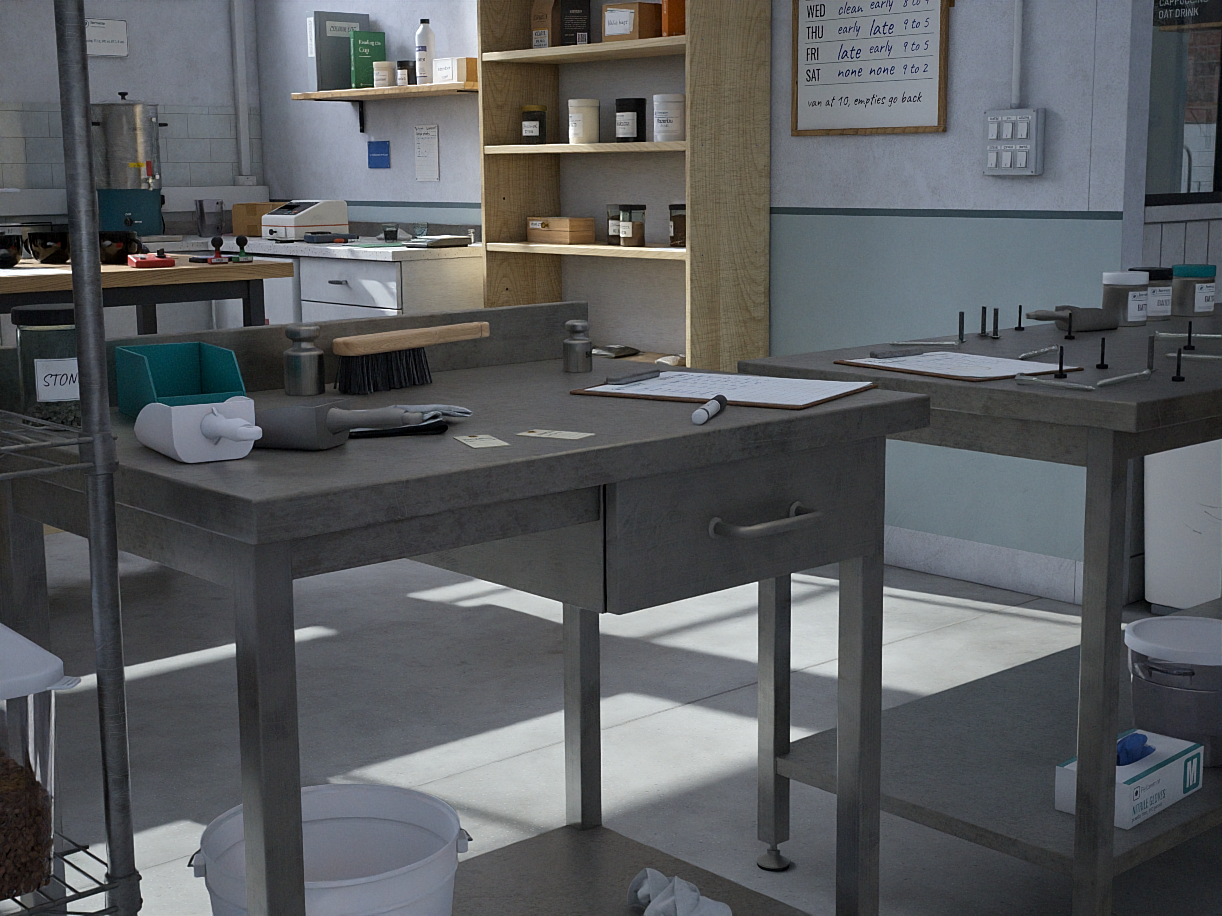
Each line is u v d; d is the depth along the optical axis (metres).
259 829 1.543
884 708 3.716
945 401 2.455
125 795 1.590
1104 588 2.324
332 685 3.924
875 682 2.103
